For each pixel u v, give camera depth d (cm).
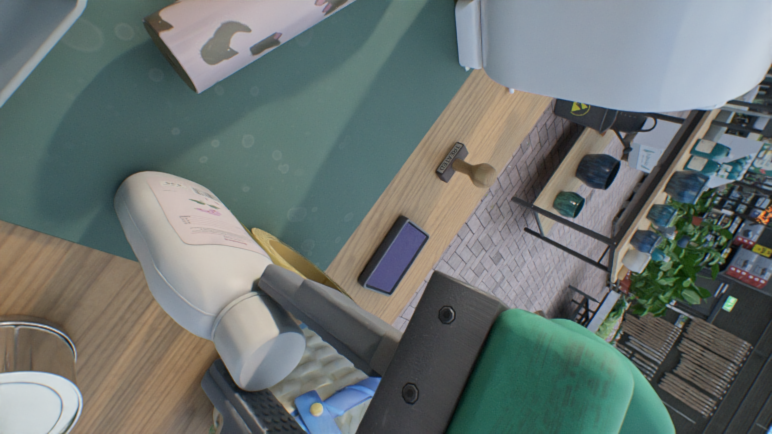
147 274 15.8
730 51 22.4
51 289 21.8
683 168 271.8
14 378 18.3
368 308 47.0
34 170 18.7
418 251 47.0
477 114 44.7
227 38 18.3
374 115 32.9
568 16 25.6
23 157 18.2
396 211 42.0
